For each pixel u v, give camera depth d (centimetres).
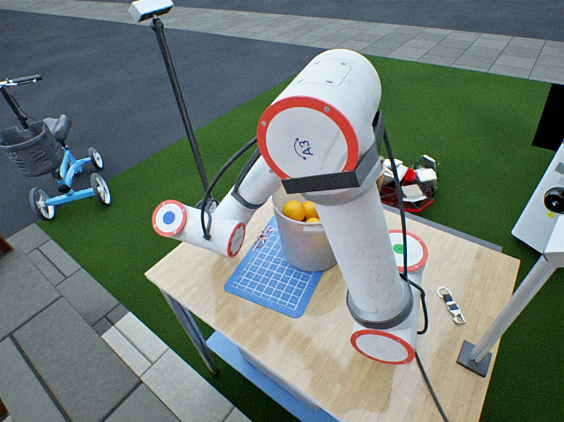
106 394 78.7
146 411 75.3
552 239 42.8
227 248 65.5
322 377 69.8
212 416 133.0
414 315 57.7
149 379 145.7
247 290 87.5
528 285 49.9
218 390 140.8
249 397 137.9
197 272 93.5
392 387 67.3
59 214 239.4
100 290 185.1
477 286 83.8
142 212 234.5
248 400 137.1
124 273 193.3
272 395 116.6
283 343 76.1
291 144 35.2
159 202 241.8
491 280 84.8
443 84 368.2
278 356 73.9
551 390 131.2
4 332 93.1
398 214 106.1
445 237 97.0
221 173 51.1
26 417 75.6
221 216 68.3
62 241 217.5
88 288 186.7
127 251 206.6
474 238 96.3
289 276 90.0
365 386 67.8
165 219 67.9
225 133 314.8
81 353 87.0
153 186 257.6
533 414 125.4
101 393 78.9
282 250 97.3
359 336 58.3
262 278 90.1
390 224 102.6
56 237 220.9
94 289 185.9
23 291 103.9
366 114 35.6
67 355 86.8
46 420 74.9
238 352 129.3
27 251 212.6
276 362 72.9
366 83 37.7
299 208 89.6
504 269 87.0
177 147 301.1
